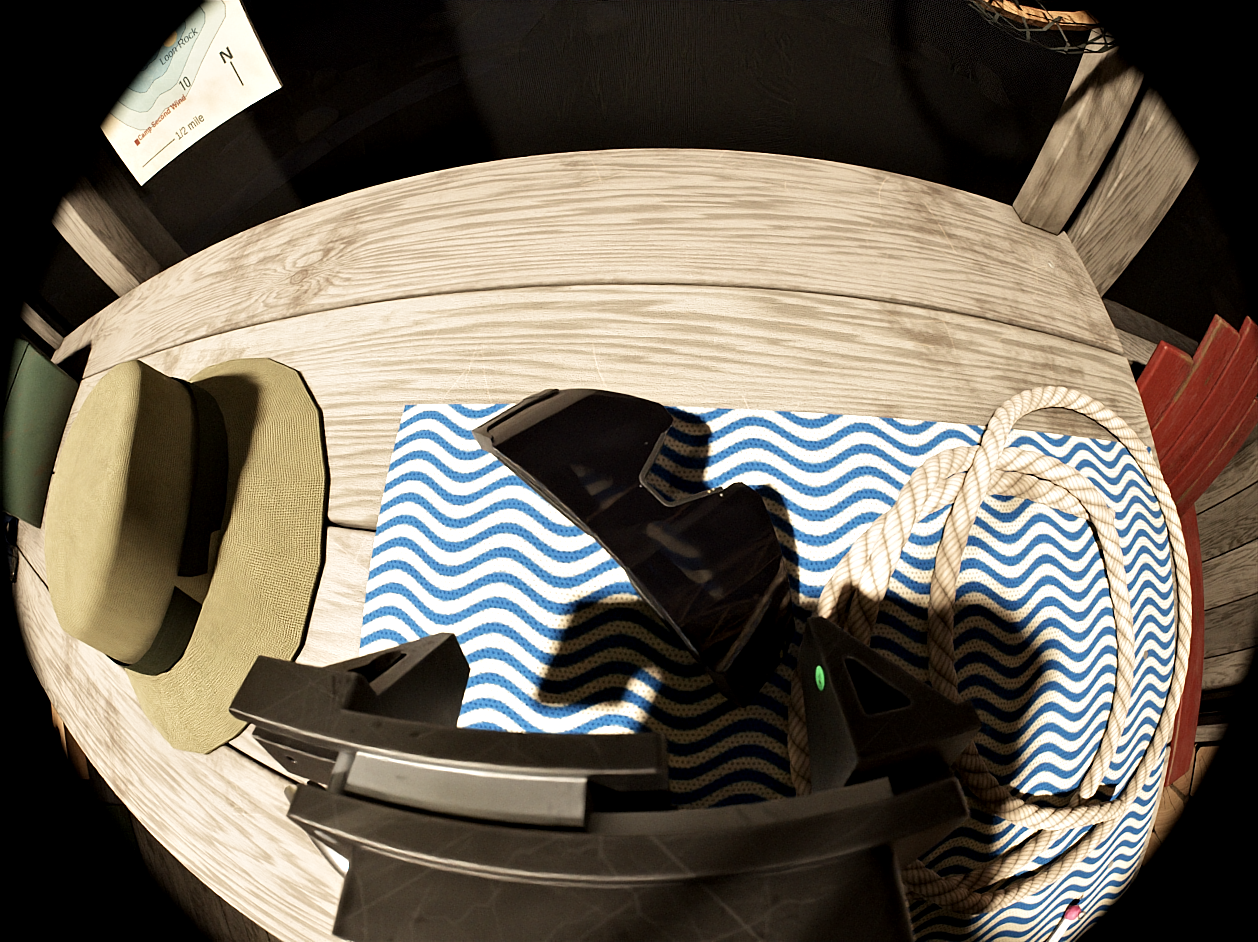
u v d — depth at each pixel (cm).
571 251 25.2
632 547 14.0
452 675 11.5
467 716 17.0
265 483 19.0
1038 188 22.3
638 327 23.0
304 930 11.9
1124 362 21.0
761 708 16.6
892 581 17.9
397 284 25.6
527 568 19.1
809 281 23.6
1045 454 19.2
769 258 24.3
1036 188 22.6
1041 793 13.2
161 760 15.1
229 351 25.7
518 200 27.5
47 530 10.7
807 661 11.7
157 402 14.5
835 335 22.2
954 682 15.1
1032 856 11.1
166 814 13.5
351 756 6.3
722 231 25.2
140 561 12.2
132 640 12.2
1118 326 39.6
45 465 23.9
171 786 14.5
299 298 26.5
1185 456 35.7
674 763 16.0
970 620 16.9
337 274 26.8
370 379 23.2
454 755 6.2
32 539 22.3
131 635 12.1
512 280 24.8
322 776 7.2
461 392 22.4
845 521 18.9
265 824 14.6
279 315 26.2
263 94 14.9
